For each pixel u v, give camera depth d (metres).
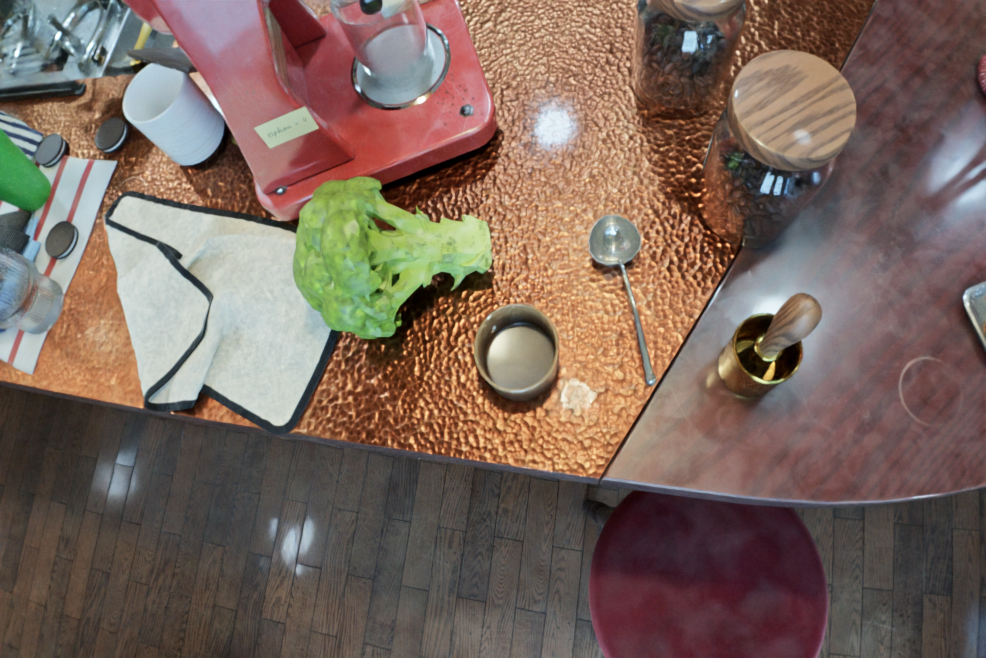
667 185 0.563
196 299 0.609
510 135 0.609
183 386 0.578
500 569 1.457
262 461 1.648
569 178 0.583
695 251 0.539
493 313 0.507
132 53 0.554
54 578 1.655
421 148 0.576
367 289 0.458
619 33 0.624
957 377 0.465
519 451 0.514
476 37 0.655
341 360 0.569
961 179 0.513
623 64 0.611
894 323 0.488
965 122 0.528
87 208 0.685
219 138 0.662
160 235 0.650
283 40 0.577
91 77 0.778
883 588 1.287
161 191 0.672
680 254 0.540
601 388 0.517
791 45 0.584
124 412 1.774
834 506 0.490
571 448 0.507
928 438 0.456
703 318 0.520
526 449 0.513
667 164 0.569
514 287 0.559
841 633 1.277
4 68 0.831
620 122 0.591
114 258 0.644
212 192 0.657
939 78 0.546
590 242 0.540
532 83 0.624
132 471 1.711
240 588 1.553
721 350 0.509
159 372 0.591
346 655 1.458
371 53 0.622
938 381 0.468
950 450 0.450
